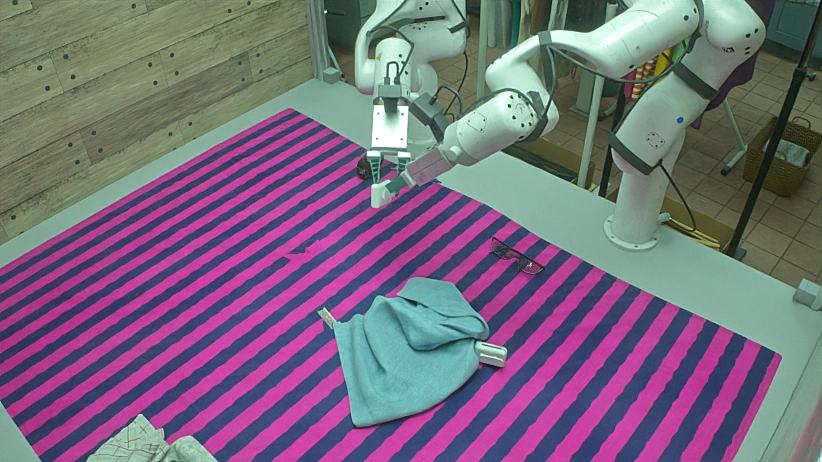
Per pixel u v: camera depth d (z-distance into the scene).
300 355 1.192
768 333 1.206
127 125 1.575
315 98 1.903
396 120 1.233
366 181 1.590
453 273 1.347
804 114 3.413
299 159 1.667
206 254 1.404
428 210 1.502
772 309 1.252
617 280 1.322
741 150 3.100
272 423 1.086
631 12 0.944
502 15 2.113
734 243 2.149
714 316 1.243
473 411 1.098
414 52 1.530
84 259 1.399
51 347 1.212
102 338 1.228
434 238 1.428
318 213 1.499
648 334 1.213
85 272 1.367
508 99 0.943
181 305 1.292
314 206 1.519
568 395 1.117
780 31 3.824
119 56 1.476
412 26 1.529
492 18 2.139
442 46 1.539
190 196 1.561
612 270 1.346
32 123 1.381
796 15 3.703
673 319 1.239
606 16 2.071
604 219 1.469
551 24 2.016
